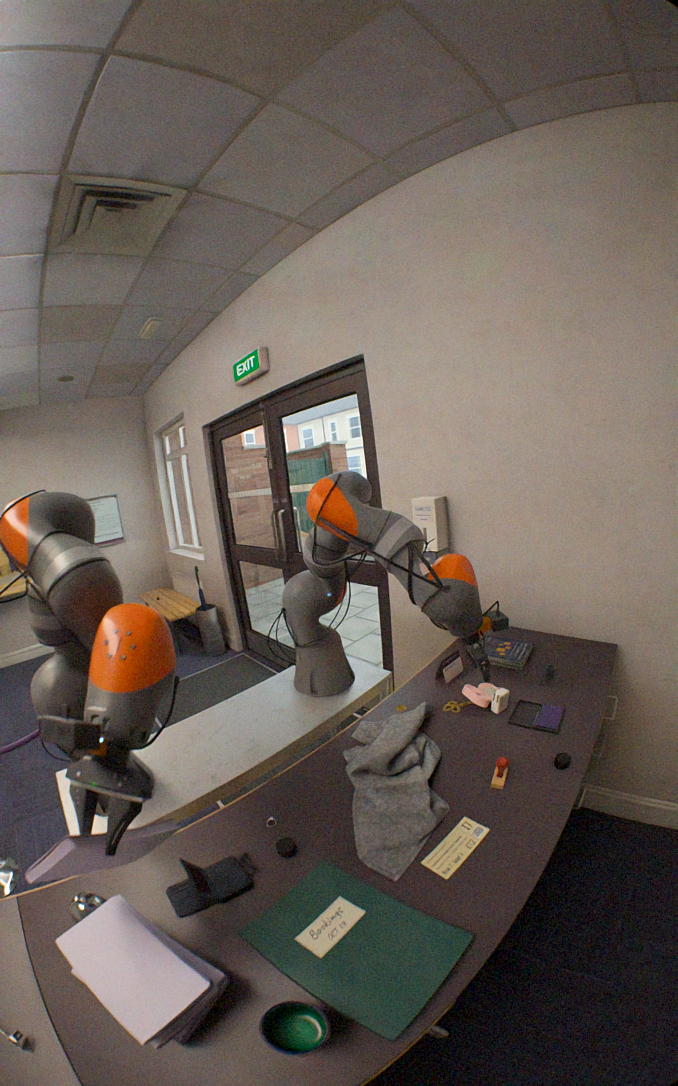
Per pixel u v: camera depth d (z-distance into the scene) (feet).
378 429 5.400
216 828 1.946
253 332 7.159
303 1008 0.671
